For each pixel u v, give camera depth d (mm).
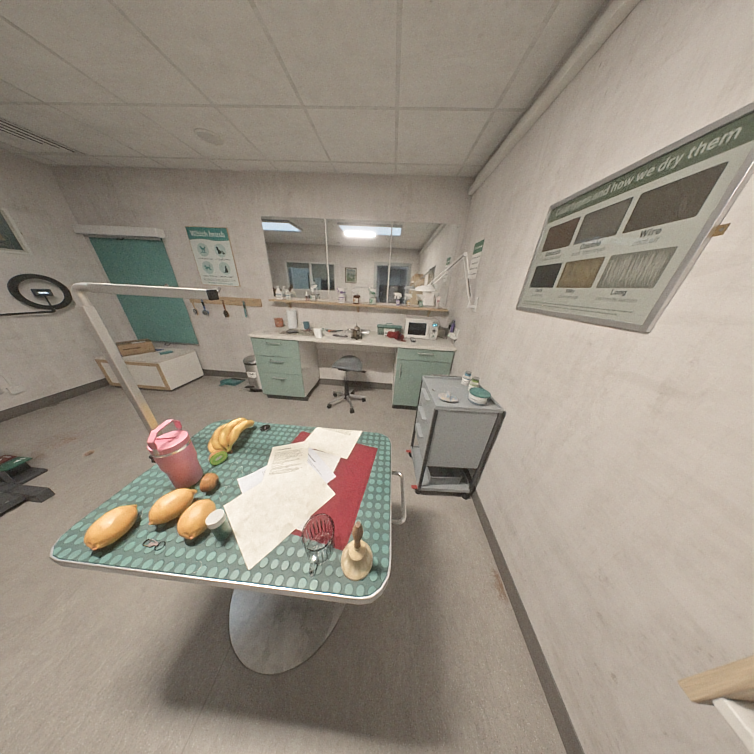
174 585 984
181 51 967
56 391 2265
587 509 667
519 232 1153
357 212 2085
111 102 1281
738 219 415
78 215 2286
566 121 878
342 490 671
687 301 477
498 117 1236
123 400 2381
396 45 895
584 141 783
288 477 702
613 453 605
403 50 914
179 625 873
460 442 1240
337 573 479
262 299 2539
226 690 741
